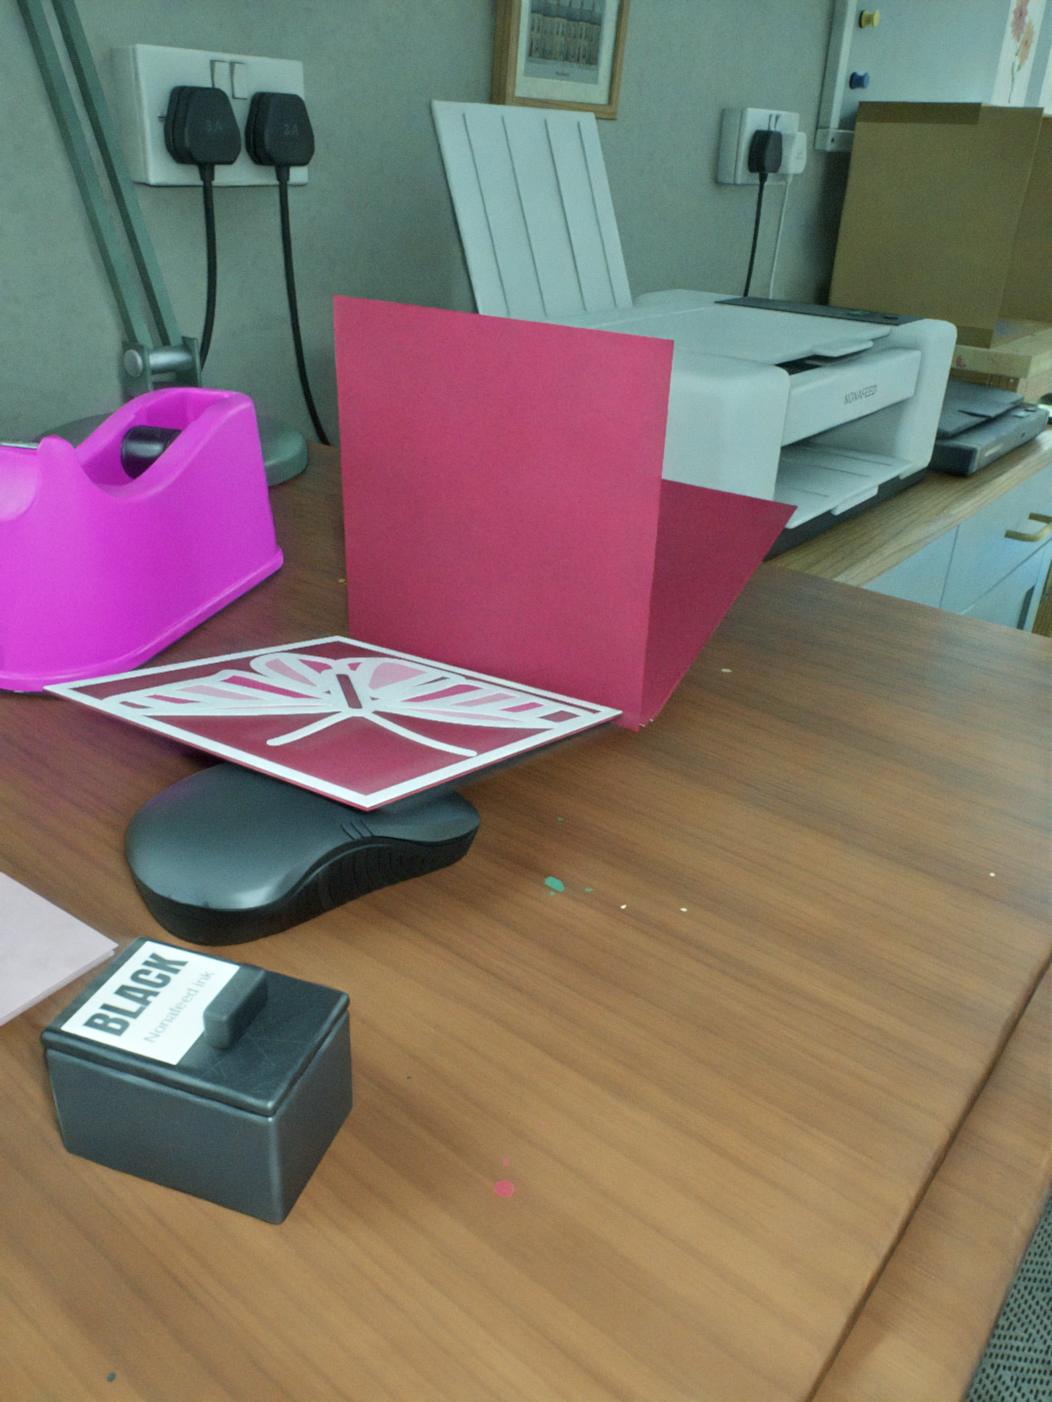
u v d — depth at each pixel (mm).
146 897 288
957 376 1572
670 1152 234
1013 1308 1053
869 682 448
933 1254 223
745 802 361
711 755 389
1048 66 2181
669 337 824
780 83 1437
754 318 937
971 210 1486
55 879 311
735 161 1364
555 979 281
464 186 886
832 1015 273
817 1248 215
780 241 1571
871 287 1602
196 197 829
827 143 1546
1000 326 1716
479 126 900
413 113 969
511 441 384
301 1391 187
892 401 897
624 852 333
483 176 903
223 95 756
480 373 380
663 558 471
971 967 291
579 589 392
